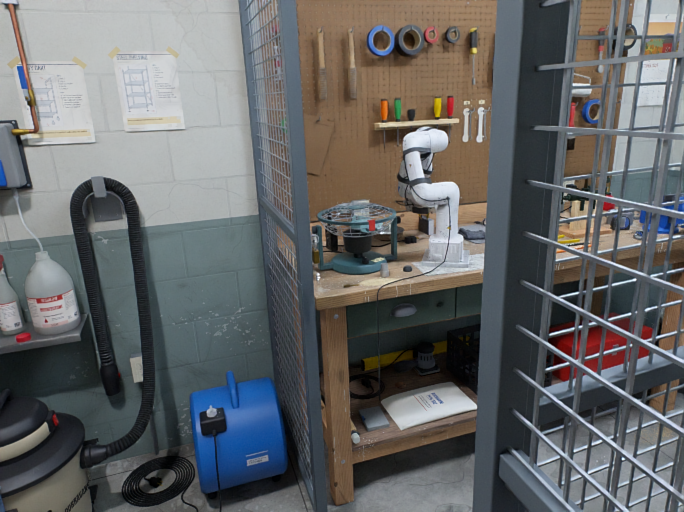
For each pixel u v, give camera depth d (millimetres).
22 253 1895
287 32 1267
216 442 1827
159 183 1977
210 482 1846
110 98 1842
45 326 1828
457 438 2297
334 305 1641
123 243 1997
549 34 436
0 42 1696
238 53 1935
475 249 2039
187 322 2171
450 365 2375
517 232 484
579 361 441
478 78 2254
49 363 2038
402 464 2150
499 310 512
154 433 2241
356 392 2244
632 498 1932
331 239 2061
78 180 1885
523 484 524
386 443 1960
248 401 1923
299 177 1381
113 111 1857
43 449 1646
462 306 1874
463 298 1865
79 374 2088
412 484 2039
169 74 1879
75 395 2108
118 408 2182
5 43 1701
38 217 1878
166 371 2203
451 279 1758
